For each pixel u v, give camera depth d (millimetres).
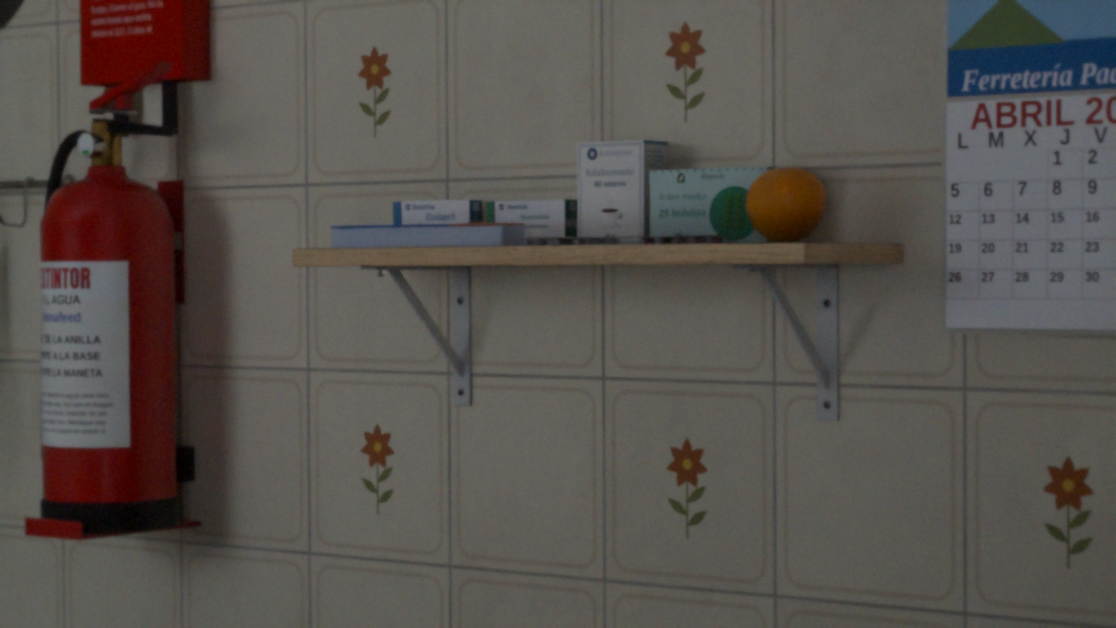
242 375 2759
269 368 2733
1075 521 2144
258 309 2741
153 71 2679
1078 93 2128
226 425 2776
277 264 2722
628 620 2440
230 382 2771
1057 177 2140
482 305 2544
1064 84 2136
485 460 2547
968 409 2204
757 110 2333
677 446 2399
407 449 2612
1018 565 2178
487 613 2550
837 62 2279
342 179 2659
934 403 2225
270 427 2734
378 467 2638
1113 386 2119
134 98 2855
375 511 2642
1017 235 2164
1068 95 2134
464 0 2549
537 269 2499
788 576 2324
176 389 2824
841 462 2286
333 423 2676
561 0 2472
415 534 2608
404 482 2616
